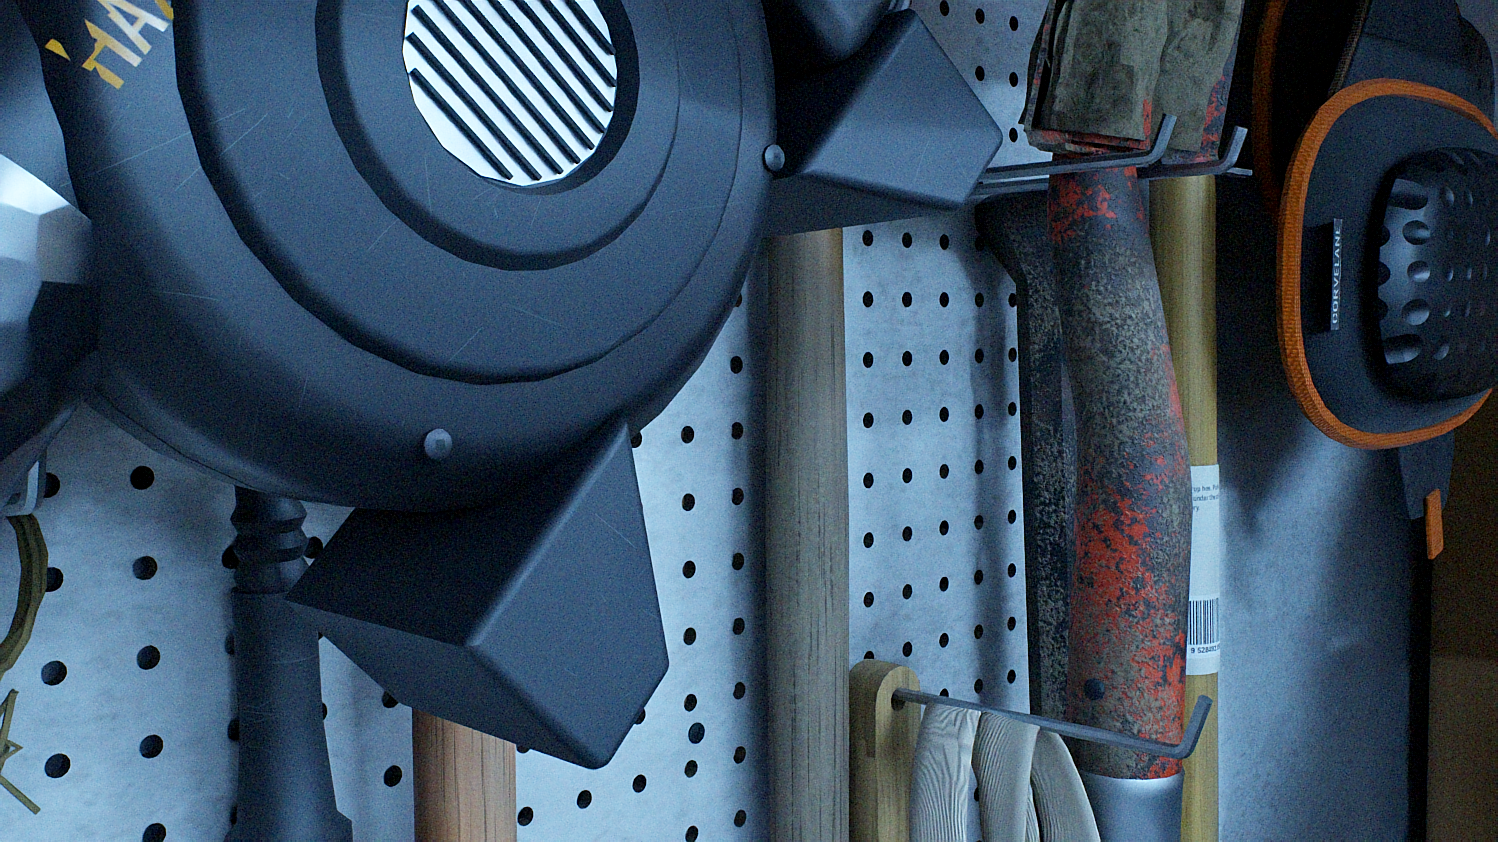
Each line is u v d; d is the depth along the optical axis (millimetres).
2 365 244
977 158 374
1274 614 934
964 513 669
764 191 336
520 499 310
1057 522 649
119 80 245
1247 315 894
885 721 577
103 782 408
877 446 626
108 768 408
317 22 257
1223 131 816
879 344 624
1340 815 1013
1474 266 713
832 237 545
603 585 303
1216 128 595
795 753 552
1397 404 729
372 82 259
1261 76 778
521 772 505
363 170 262
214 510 426
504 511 310
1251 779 922
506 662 288
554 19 287
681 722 555
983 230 659
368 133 259
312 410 269
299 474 281
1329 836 1002
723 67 318
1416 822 1104
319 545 452
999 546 688
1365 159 686
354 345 271
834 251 546
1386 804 1065
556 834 517
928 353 647
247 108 252
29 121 244
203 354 259
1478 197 712
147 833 442
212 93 249
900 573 640
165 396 266
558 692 296
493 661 287
